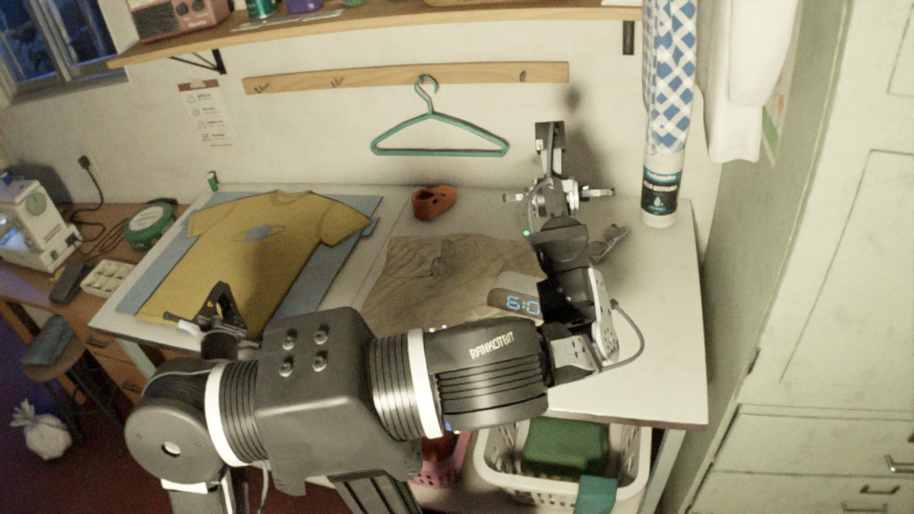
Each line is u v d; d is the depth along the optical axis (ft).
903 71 1.411
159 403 1.441
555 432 4.529
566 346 1.863
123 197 5.676
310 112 4.267
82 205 5.900
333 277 3.703
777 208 2.262
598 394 2.760
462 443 4.117
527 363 1.542
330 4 3.267
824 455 2.904
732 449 3.068
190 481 1.539
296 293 3.627
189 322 2.386
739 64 1.453
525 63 3.496
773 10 1.279
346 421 1.417
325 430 1.434
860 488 3.075
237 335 2.497
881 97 1.503
